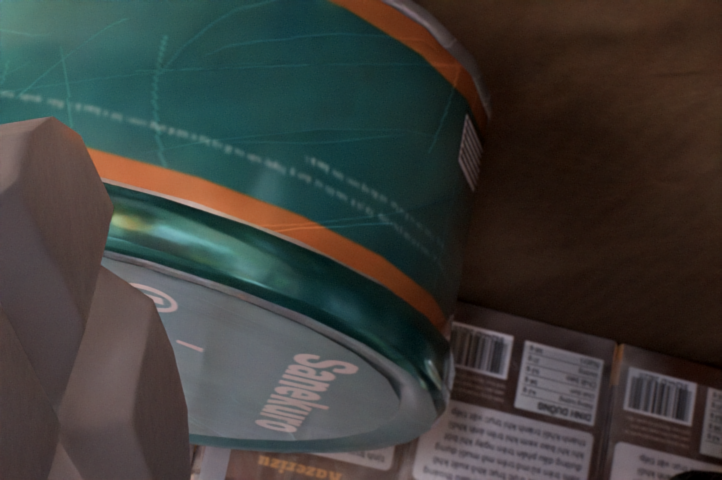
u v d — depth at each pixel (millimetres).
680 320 596
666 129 457
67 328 64
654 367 631
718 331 597
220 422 521
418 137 425
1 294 62
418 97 425
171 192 389
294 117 402
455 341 625
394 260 416
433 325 428
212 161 393
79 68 394
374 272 410
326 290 397
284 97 402
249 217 394
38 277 63
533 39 428
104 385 68
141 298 72
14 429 58
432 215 430
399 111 420
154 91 394
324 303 397
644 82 435
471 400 621
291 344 425
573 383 626
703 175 479
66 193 65
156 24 398
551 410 622
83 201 67
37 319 63
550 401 623
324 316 398
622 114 455
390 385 440
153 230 384
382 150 415
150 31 397
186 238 385
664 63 423
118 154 390
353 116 411
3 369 58
